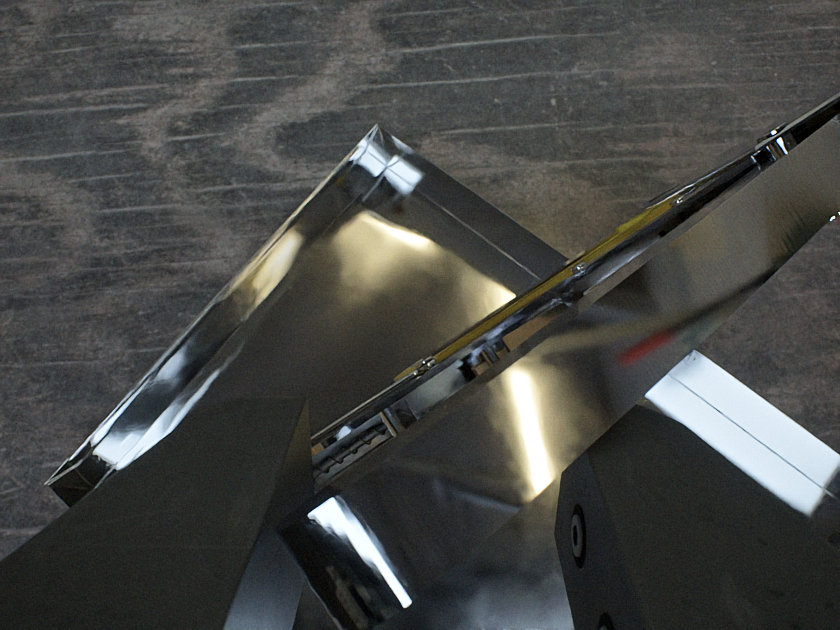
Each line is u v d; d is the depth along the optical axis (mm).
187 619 60
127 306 280
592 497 81
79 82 310
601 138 294
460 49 308
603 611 75
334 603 73
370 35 311
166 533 71
